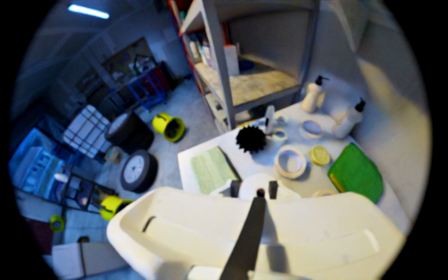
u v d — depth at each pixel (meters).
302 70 0.382
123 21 1.388
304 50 0.315
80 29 0.654
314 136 0.310
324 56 0.266
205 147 0.415
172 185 1.244
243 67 0.605
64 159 2.765
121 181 1.164
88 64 1.599
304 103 0.391
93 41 1.296
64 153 2.765
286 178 0.279
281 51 0.460
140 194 1.231
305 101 0.383
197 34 1.859
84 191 0.868
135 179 1.184
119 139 1.219
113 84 2.428
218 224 0.055
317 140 0.316
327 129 0.333
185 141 1.635
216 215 0.063
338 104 0.302
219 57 0.256
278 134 0.376
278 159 0.300
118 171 1.573
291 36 0.348
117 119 1.436
